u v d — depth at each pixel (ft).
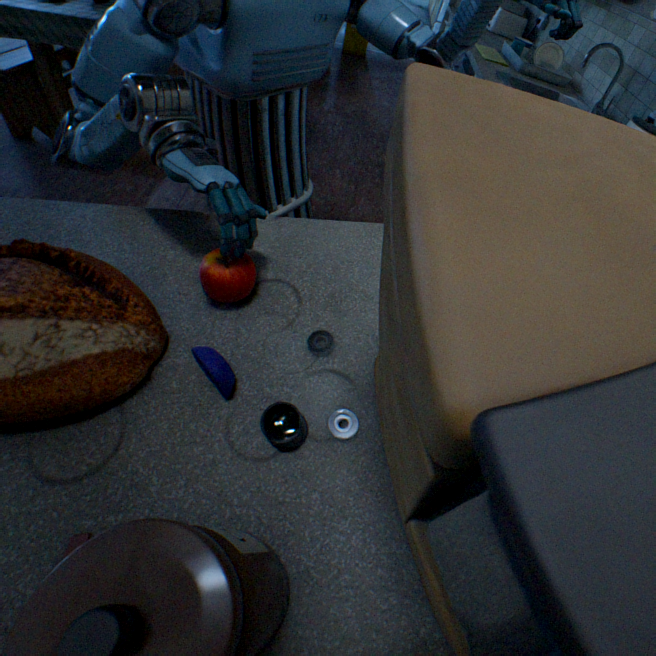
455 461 0.192
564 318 0.253
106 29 0.516
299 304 1.032
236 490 0.493
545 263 0.290
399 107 0.453
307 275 1.136
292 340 0.923
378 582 0.544
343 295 1.185
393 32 1.987
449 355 0.185
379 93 8.135
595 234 0.367
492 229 0.287
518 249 0.286
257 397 0.713
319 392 0.866
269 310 0.933
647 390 0.194
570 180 0.436
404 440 0.321
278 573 0.389
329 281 1.186
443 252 0.239
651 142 0.828
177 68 2.386
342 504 0.659
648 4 4.675
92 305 0.372
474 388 0.175
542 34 7.299
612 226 0.400
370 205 5.218
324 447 0.751
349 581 0.505
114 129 0.539
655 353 0.273
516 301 0.241
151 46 0.700
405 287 0.251
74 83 0.496
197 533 0.242
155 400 0.473
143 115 0.541
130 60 0.642
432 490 0.254
